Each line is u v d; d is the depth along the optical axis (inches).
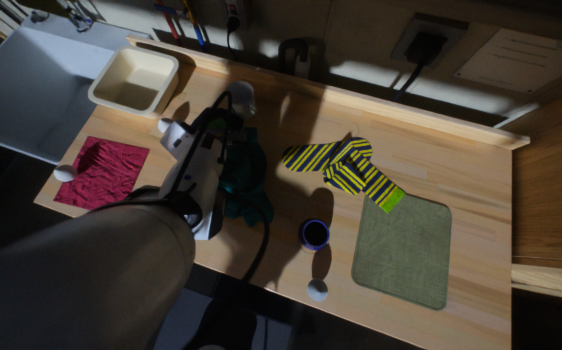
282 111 27.95
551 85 22.39
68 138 42.58
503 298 21.19
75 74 44.27
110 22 35.06
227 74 29.93
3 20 45.02
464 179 24.87
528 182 23.57
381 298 21.34
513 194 24.79
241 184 21.98
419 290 21.36
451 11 10.25
